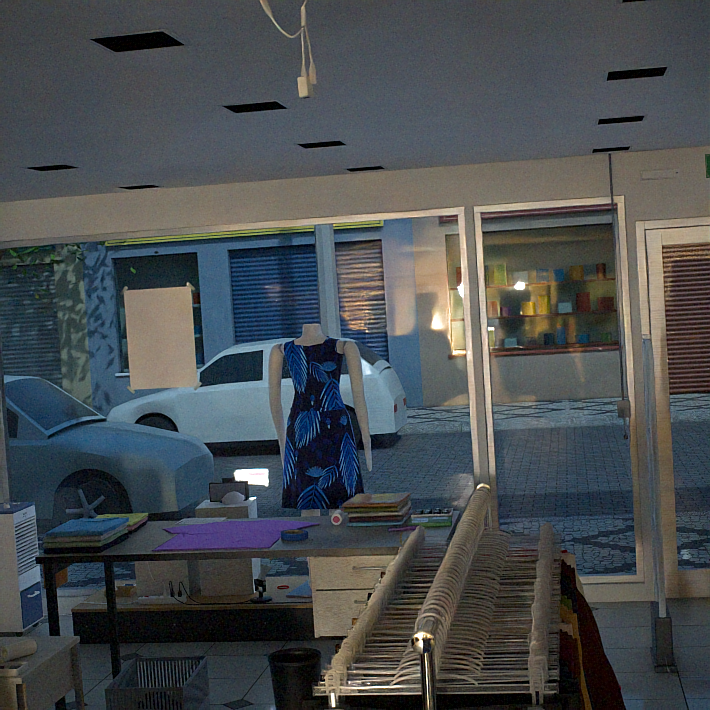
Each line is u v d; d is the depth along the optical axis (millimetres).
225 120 4920
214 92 4250
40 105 4276
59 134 4999
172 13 3060
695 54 4088
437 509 5627
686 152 7101
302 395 7103
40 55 3450
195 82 4034
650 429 5887
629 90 4793
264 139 5578
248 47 3532
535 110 5192
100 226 7681
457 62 3976
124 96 4210
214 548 5181
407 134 5725
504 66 4101
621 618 6931
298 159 6469
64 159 5823
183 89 4150
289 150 6052
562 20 3431
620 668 6038
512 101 4897
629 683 5804
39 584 7563
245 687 6124
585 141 6466
